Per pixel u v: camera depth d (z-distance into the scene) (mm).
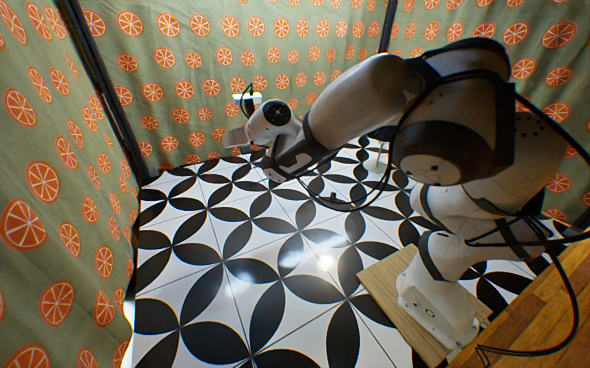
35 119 468
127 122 1028
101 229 618
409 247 837
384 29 1458
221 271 754
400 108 308
